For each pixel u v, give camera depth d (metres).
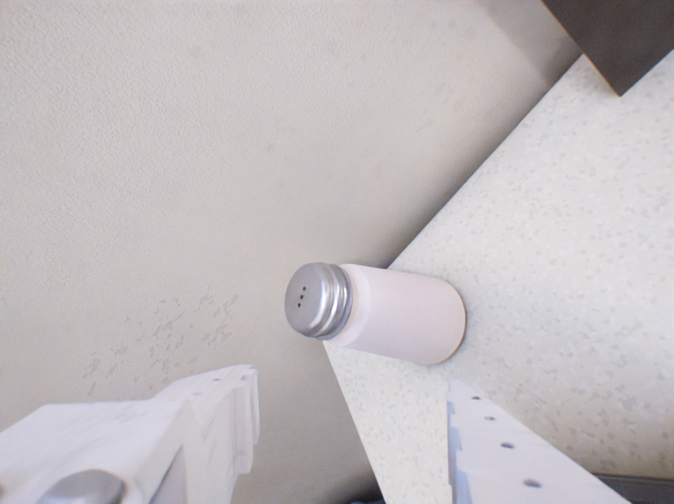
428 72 0.235
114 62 0.179
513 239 0.255
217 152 0.224
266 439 0.503
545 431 0.219
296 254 0.300
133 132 0.202
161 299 0.285
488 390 0.246
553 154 0.248
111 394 0.338
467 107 0.261
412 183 0.290
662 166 0.205
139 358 0.320
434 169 0.288
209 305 0.305
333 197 0.274
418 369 0.286
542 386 0.225
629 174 0.215
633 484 0.172
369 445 0.304
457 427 0.067
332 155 0.251
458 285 0.277
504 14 0.226
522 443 0.061
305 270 0.221
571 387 0.214
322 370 0.432
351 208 0.287
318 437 0.556
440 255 0.293
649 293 0.198
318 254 0.308
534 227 0.247
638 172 0.212
